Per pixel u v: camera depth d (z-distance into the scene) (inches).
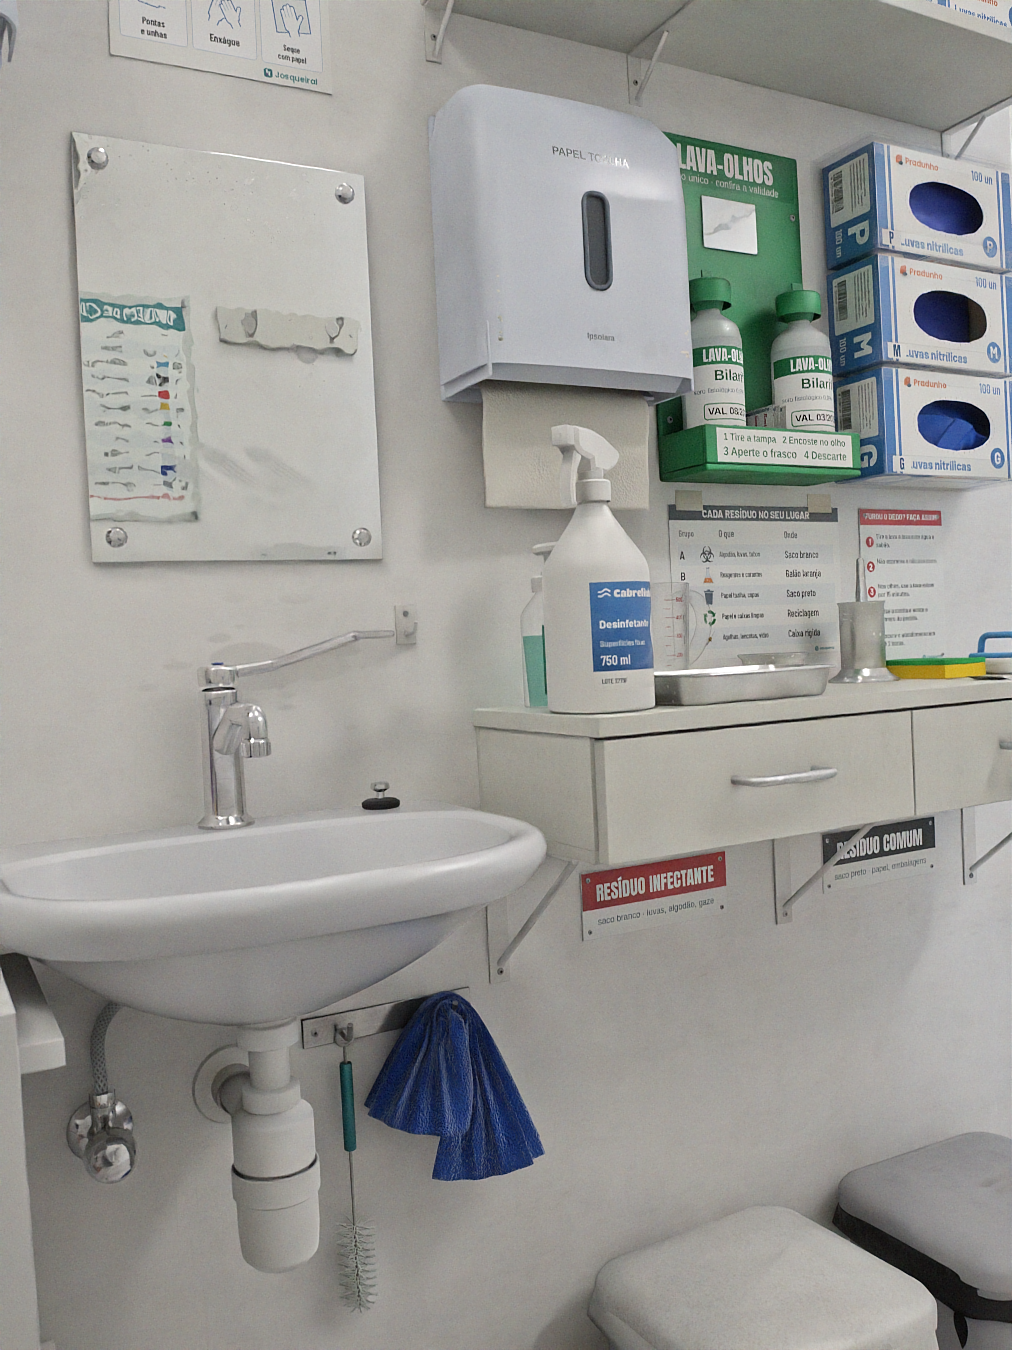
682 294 45.68
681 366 45.70
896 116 57.15
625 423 47.35
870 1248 51.58
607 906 49.29
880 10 47.07
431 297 45.49
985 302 55.55
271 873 38.99
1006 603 61.47
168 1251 40.62
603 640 39.22
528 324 42.32
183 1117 40.89
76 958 28.57
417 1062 43.06
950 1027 59.47
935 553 58.76
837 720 43.06
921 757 45.17
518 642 47.35
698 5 45.96
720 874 52.18
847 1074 56.04
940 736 45.68
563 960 48.37
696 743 39.95
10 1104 26.02
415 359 45.17
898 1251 49.72
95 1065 38.22
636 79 50.00
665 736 39.33
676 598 46.18
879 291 52.20
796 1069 54.48
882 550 56.98
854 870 56.09
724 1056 52.42
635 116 46.17
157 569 40.49
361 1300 43.11
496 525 46.86
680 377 45.83
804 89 53.88
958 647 59.70
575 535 40.08
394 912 30.93
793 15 47.22
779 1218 49.82
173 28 40.63
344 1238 43.76
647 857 38.97
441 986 45.70
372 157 44.30
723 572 52.30
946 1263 47.40
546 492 45.83
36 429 38.59
